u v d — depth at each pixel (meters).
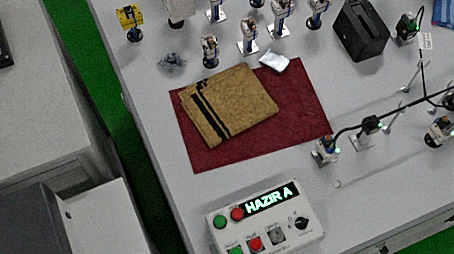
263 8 1.298
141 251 1.028
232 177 1.096
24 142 1.025
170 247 1.927
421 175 1.098
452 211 1.237
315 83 1.200
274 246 0.969
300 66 1.216
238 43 1.243
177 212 1.063
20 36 1.138
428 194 1.079
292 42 1.252
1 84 1.084
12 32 1.143
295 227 0.985
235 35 1.261
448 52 1.237
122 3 1.305
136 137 2.129
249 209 0.998
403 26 1.200
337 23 1.243
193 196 1.078
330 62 1.226
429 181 1.092
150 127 1.150
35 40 1.134
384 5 1.300
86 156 1.068
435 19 1.263
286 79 1.200
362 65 1.222
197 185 1.088
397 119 1.158
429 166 1.107
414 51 1.238
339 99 1.181
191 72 1.214
